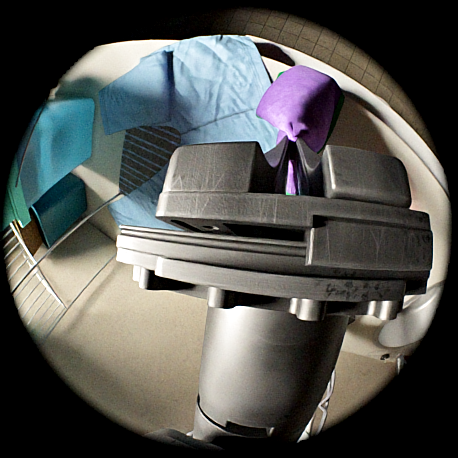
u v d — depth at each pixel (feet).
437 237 0.773
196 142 1.055
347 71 2.243
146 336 1.426
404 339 1.507
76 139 1.102
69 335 1.101
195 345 1.520
